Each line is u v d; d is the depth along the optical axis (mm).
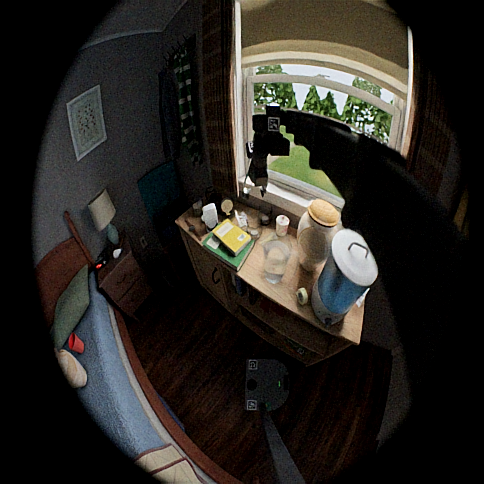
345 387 582
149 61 642
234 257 644
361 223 71
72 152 328
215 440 403
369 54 197
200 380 747
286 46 386
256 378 688
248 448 373
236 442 408
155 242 1427
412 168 227
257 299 867
